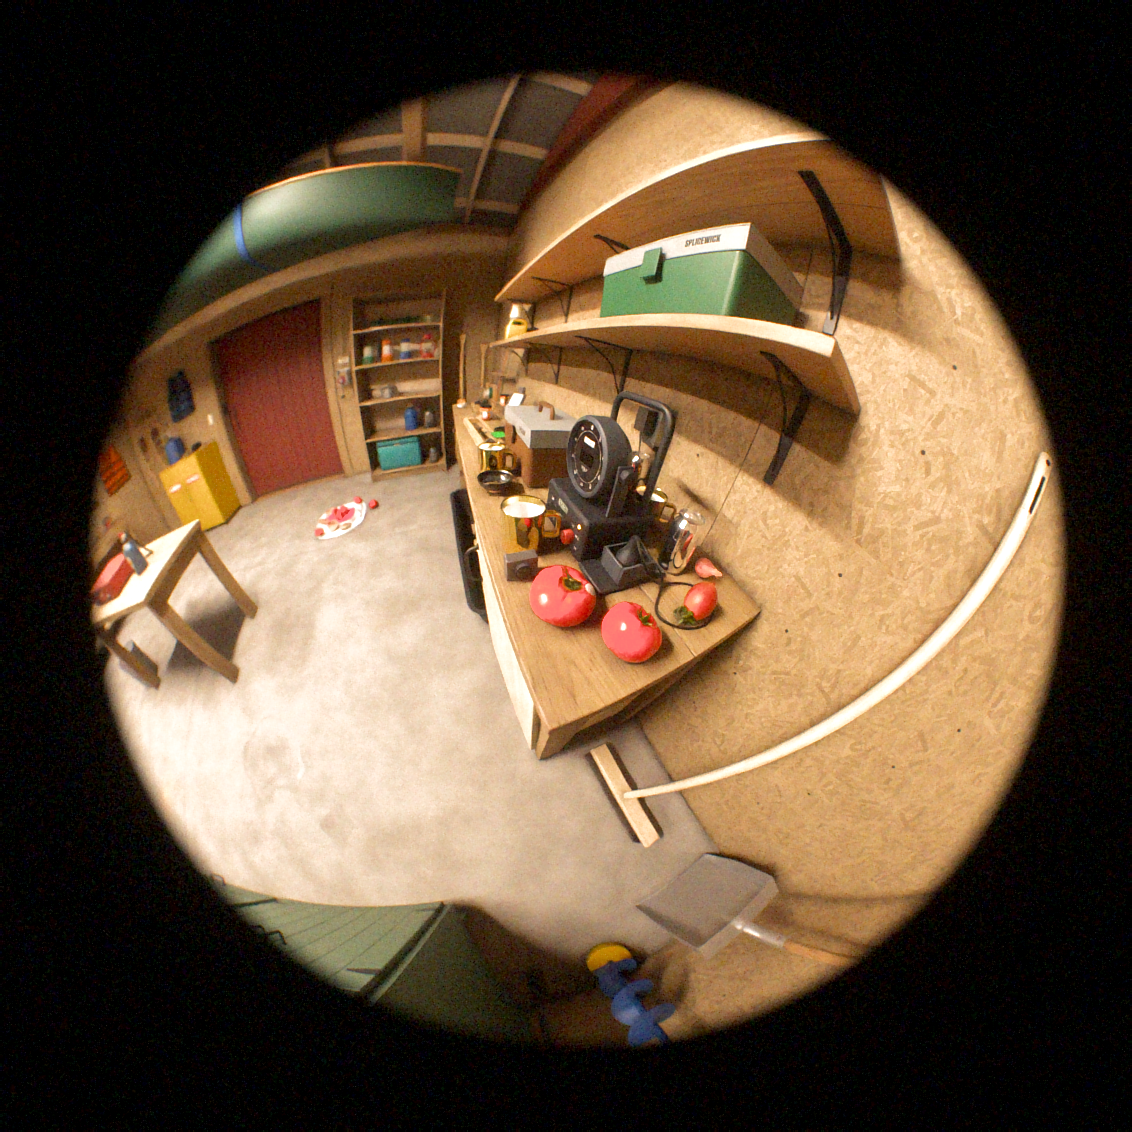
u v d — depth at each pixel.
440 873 0.417
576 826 0.663
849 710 0.225
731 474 0.487
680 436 0.586
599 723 1.007
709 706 0.640
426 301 1.479
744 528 0.488
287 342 0.997
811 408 0.292
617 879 0.499
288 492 1.847
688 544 0.445
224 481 1.138
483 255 1.353
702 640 0.390
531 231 0.939
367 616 1.145
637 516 0.466
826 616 0.340
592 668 0.330
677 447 0.605
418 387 2.062
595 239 0.368
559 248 0.438
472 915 0.314
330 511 1.649
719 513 0.540
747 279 0.166
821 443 0.298
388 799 0.571
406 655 1.056
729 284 0.179
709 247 0.164
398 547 1.579
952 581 0.122
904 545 0.199
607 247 0.404
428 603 1.309
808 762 0.342
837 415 0.255
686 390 0.525
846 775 0.248
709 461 0.530
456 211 0.854
